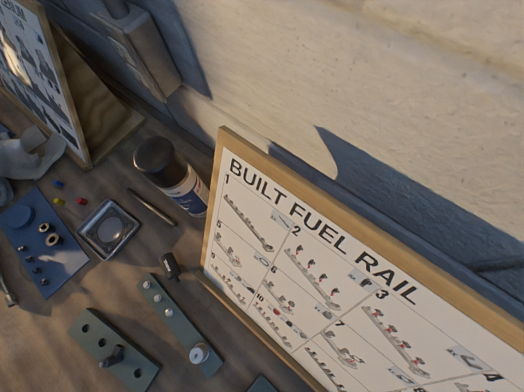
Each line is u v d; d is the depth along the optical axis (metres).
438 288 0.195
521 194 0.163
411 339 0.236
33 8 0.382
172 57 0.351
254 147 0.248
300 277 0.295
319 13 0.159
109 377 0.440
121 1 0.277
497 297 0.276
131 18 0.286
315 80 0.205
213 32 0.245
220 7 0.212
